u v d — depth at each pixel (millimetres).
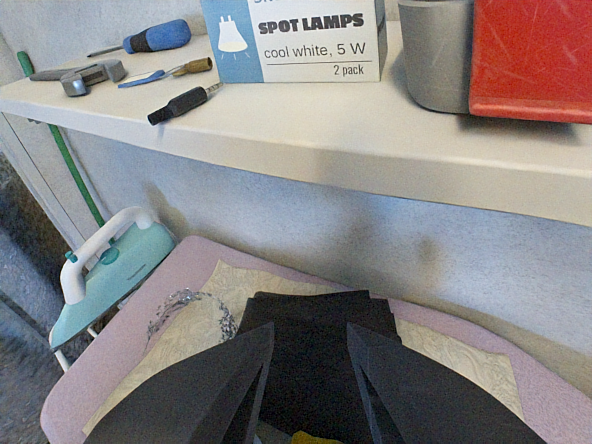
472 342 366
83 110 207
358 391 321
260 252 608
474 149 93
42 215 1141
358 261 477
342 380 331
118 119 181
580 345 350
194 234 660
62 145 833
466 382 60
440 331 385
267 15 165
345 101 144
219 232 650
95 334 480
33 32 670
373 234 432
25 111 282
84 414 373
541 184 81
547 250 312
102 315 503
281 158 127
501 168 85
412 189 104
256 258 574
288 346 381
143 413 50
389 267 450
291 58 171
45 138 900
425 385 59
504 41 83
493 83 90
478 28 85
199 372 65
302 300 455
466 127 105
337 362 352
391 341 84
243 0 167
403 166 101
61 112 228
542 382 327
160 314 482
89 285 499
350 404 313
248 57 182
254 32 173
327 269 529
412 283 444
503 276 357
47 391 900
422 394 56
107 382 398
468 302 407
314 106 145
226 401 60
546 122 97
